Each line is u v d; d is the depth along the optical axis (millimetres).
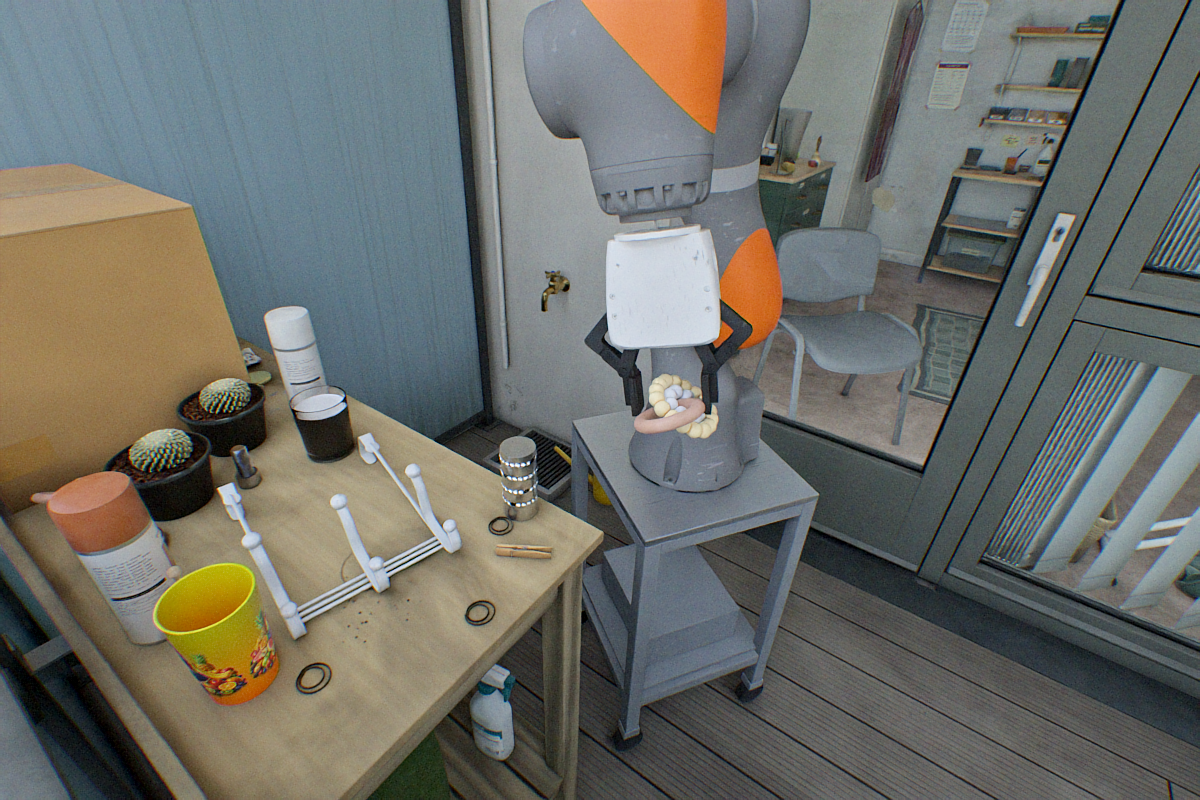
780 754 1358
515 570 726
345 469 885
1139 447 1582
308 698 576
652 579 1041
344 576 708
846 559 1895
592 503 2086
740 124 772
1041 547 1813
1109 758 1376
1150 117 1128
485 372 2348
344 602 676
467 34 1787
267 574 648
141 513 570
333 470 882
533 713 1421
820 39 3529
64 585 683
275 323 888
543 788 1056
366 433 968
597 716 1420
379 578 659
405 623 654
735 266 874
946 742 1395
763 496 1089
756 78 736
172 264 836
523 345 2242
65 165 1043
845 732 1407
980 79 3953
